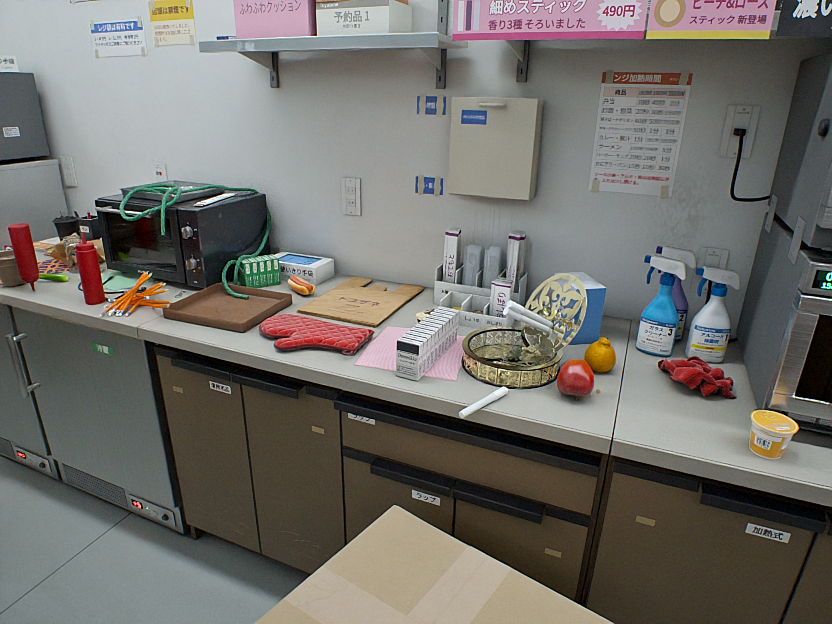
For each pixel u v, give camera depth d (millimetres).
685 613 1098
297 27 1431
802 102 1104
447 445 1199
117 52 1967
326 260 1828
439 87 1530
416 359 1170
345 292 1680
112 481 1805
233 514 1600
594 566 1149
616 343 1391
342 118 1698
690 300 1465
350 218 1805
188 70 1869
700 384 1144
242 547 1743
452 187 1530
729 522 997
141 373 1544
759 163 1297
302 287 1650
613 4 1035
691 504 1015
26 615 1482
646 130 1372
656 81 1327
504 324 1430
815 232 906
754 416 960
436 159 1621
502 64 1458
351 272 1874
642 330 1327
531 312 1222
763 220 1333
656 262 1272
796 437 1007
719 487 978
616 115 1388
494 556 1251
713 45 1256
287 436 1394
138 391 1578
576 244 1539
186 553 1713
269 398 1374
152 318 1492
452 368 1247
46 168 2221
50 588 1570
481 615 942
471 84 1508
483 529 1237
